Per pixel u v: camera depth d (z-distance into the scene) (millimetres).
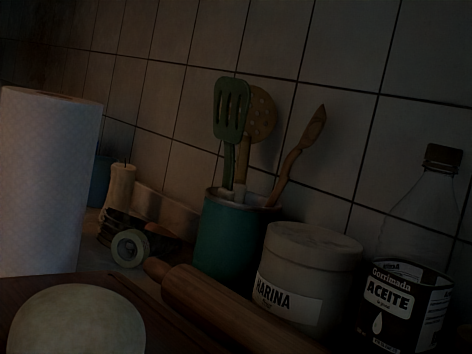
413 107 635
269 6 839
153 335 518
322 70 747
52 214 612
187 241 932
